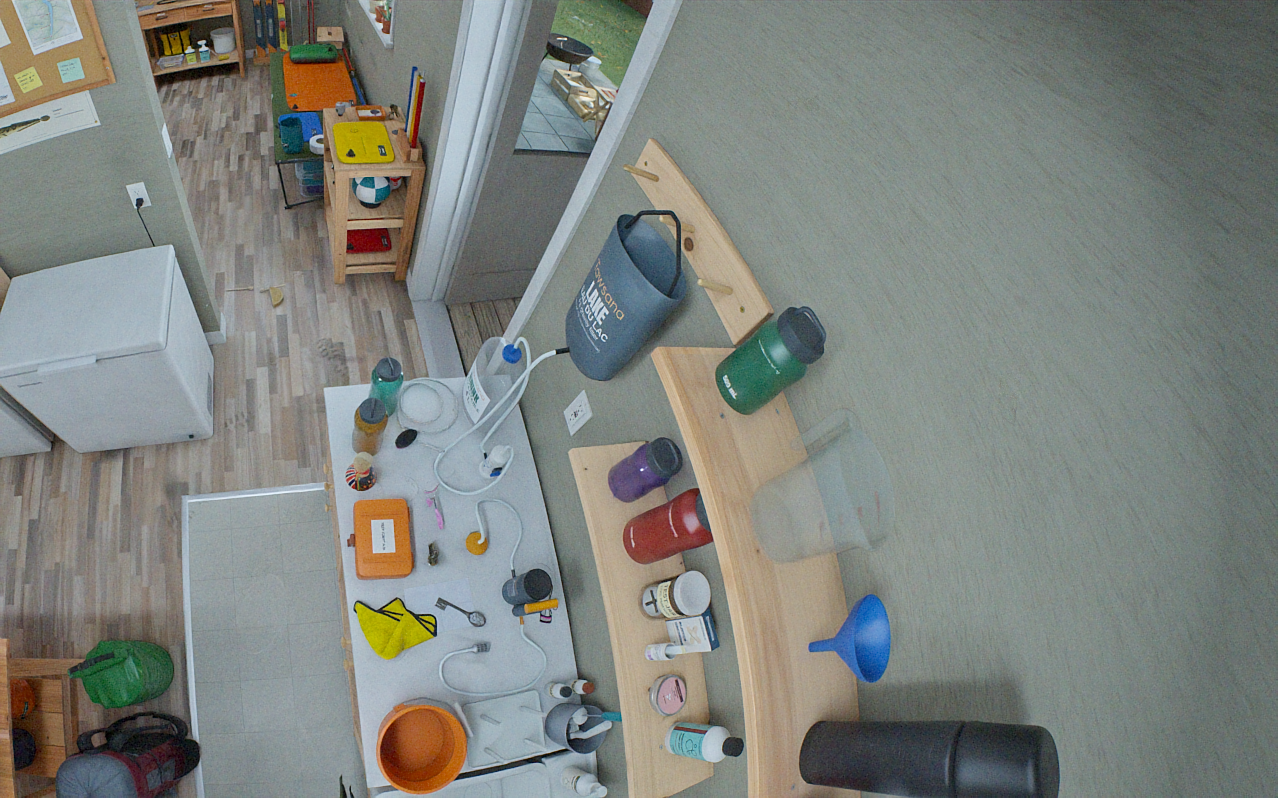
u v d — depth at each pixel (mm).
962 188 147
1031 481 129
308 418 2348
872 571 331
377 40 2370
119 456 2279
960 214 158
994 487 168
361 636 1151
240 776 1755
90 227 1656
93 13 874
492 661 1122
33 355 1503
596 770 974
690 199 560
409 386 1406
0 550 2096
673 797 677
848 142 261
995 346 155
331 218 2703
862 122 230
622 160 720
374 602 1181
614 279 684
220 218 2896
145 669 1600
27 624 1968
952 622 206
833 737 274
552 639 1137
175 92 3659
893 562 299
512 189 1863
